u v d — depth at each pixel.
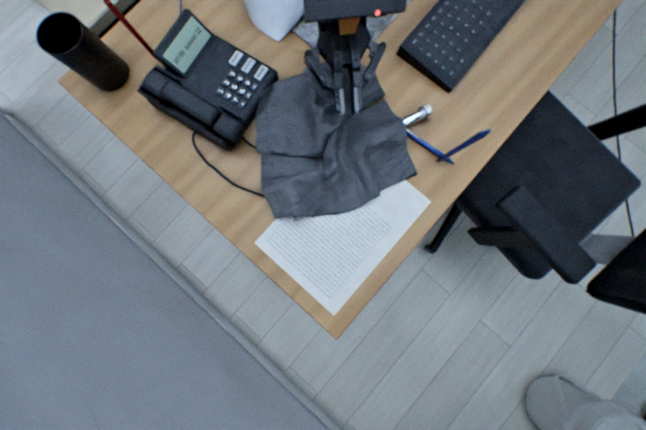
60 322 0.600
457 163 0.462
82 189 1.145
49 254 0.737
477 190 0.704
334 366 1.124
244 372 0.942
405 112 0.473
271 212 0.454
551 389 1.037
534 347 1.127
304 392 1.109
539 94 0.475
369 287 0.439
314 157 0.462
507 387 1.110
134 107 0.477
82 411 0.492
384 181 0.457
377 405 1.105
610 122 0.691
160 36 0.492
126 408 0.553
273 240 0.449
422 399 1.107
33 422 0.430
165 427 0.579
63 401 0.483
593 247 0.718
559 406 0.970
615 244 0.681
